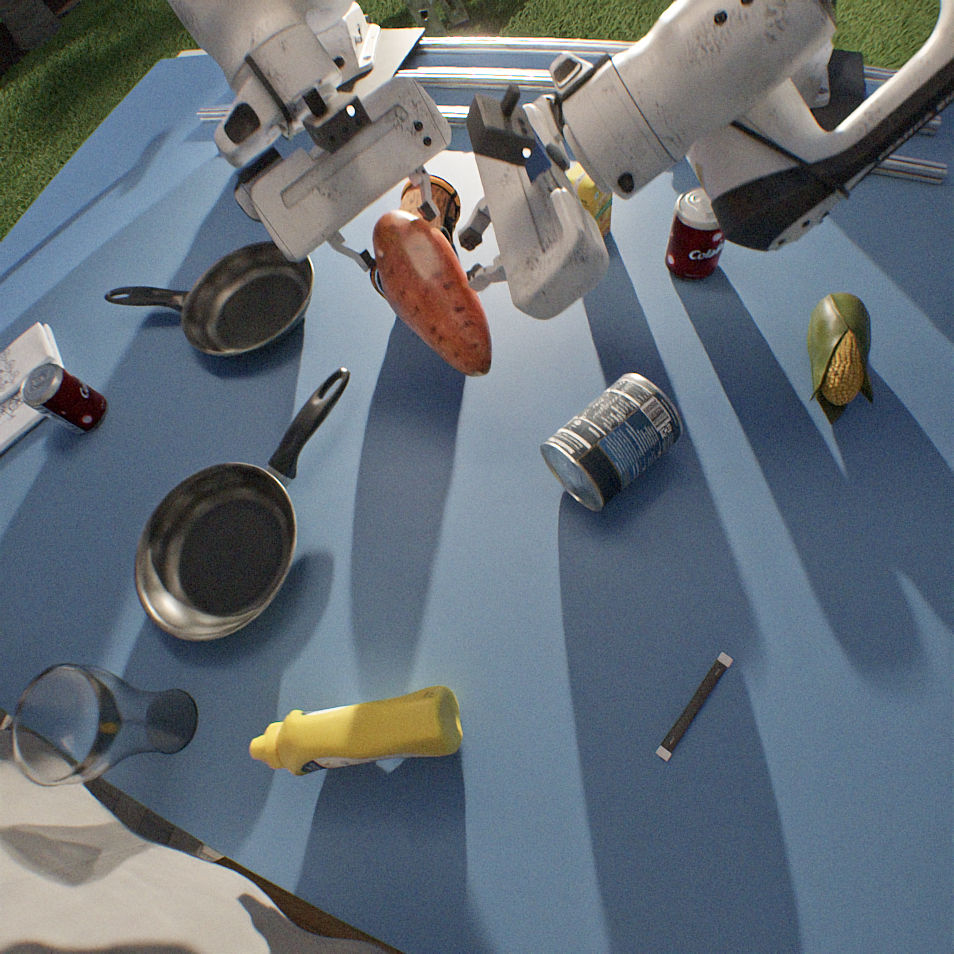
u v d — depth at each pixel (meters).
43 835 0.410
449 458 0.597
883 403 0.537
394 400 0.641
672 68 0.318
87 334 0.791
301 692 0.521
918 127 0.342
